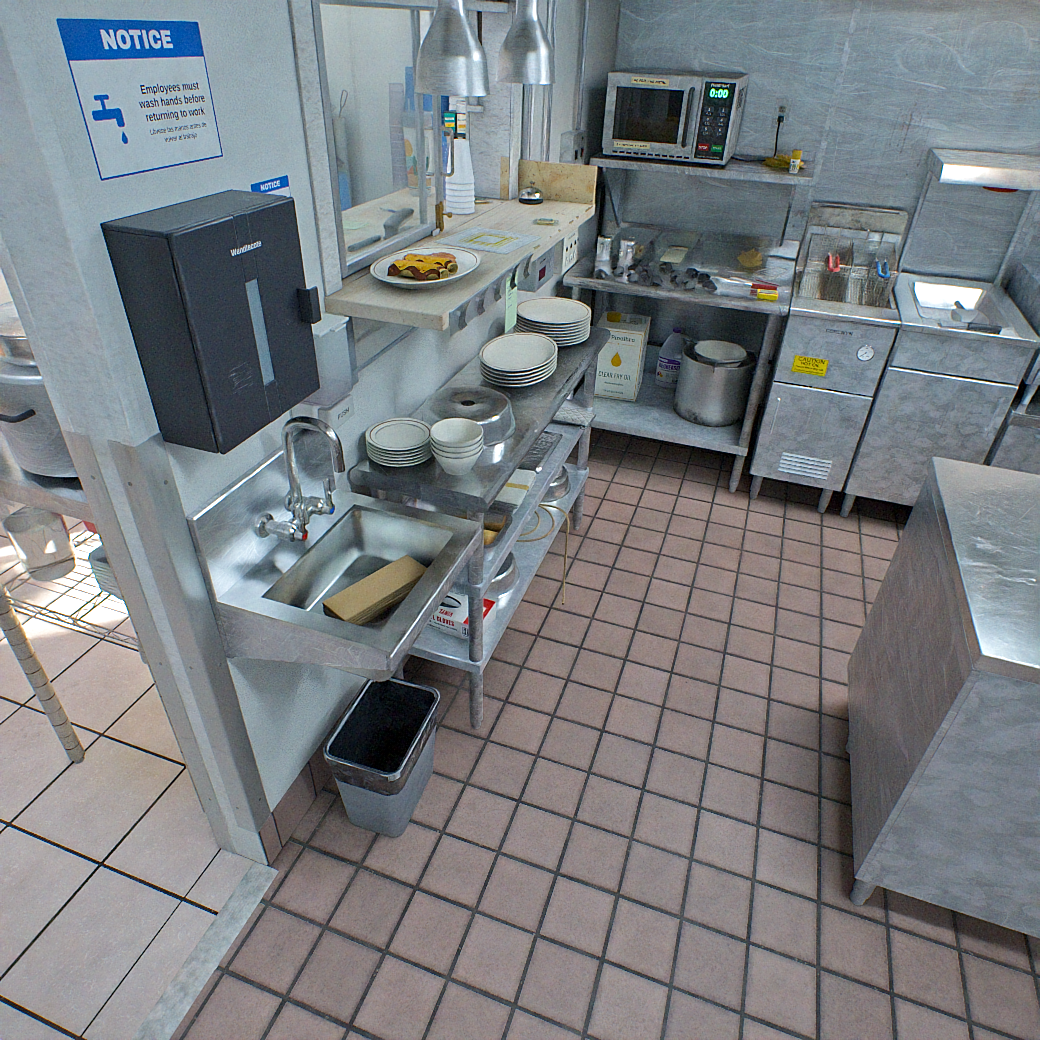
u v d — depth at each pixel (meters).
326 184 1.417
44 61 0.858
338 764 1.719
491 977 1.620
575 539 3.012
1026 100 2.807
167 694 1.501
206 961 1.623
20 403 1.252
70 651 2.394
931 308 3.117
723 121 2.779
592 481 3.401
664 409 3.500
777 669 2.434
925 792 1.468
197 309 1.014
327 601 1.507
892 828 1.554
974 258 3.143
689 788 2.041
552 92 2.465
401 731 2.029
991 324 2.850
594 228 3.565
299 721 1.805
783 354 2.884
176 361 1.063
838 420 2.936
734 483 3.318
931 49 2.820
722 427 3.362
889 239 3.049
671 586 2.779
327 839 1.878
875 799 1.658
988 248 3.106
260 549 1.456
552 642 2.505
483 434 1.832
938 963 1.676
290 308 1.213
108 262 1.000
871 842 1.616
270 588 1.397
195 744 1.580
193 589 1.313
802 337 2.825
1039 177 2.502
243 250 1.075
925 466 2.915
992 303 2.912
